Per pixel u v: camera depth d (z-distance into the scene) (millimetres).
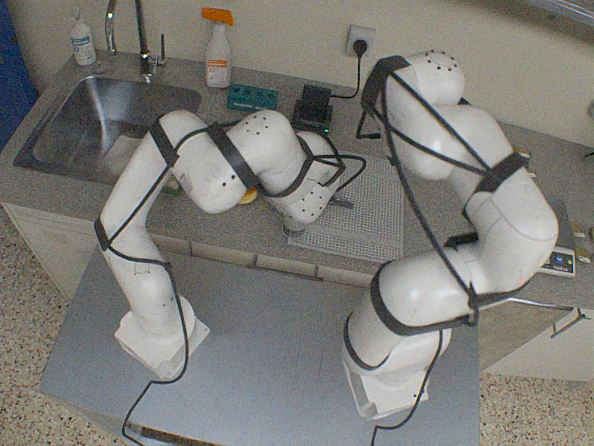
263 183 658
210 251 1167
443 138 444
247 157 551
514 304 1102
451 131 433
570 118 1373
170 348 767
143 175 632
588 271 1106
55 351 798
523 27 1149
